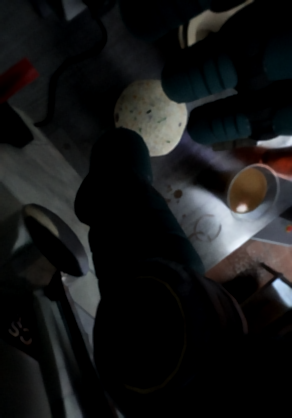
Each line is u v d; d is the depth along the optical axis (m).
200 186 0.448
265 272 1.772
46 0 0.270
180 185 0.438
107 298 0.058
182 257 0.062
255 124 0.120
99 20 0.301
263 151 0.460
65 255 0.073
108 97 0.367
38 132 0.322
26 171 0.172
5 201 0.117
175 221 0.076
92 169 0.097
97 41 0.342
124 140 0.101
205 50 0.097
